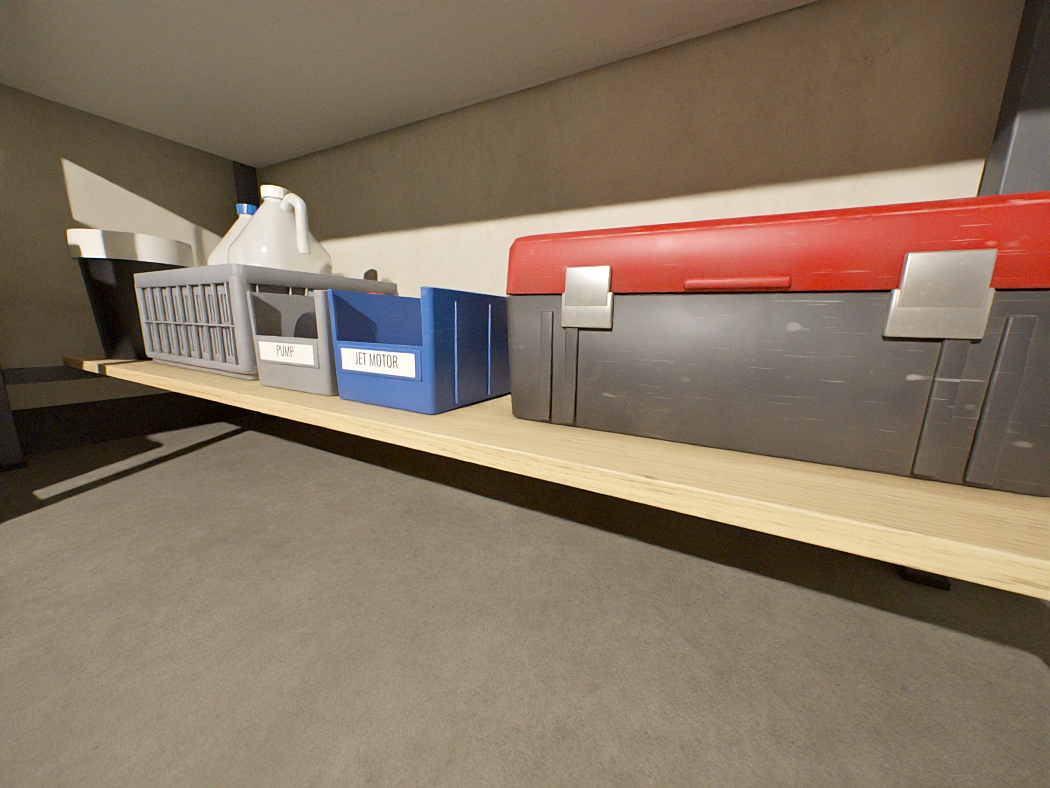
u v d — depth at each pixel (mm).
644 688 336
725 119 556
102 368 711
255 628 390
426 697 323
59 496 656
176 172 1006
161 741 285
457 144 775
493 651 370
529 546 544
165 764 270
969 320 225
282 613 410
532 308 355
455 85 670
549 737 294
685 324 299
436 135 796
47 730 290
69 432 890
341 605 424
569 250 332
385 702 318
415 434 343
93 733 289
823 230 253
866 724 310
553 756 281
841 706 324
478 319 439
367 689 329
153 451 880
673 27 527
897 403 252
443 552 525
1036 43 377
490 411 420
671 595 453
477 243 790
